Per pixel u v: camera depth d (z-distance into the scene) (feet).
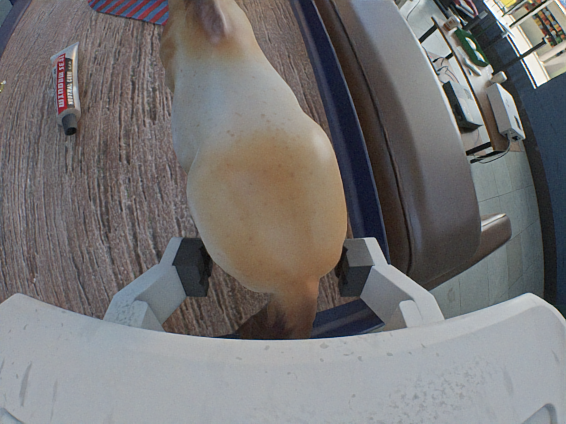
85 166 0.514
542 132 5.492
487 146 3.289
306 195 0.219
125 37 0.591
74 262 0.469
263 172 0.205
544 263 5.867
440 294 3.889
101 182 0.523
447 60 4.621
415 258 0.774
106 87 0.556
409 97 0.843
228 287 0.575
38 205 0.453
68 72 0.466
